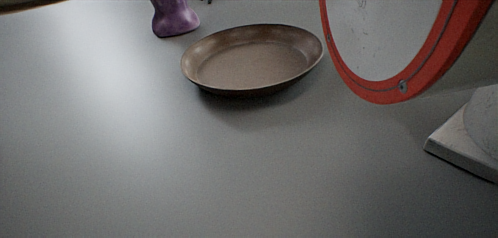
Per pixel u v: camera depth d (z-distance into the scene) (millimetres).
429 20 90
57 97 421
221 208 233
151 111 360
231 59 434
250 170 260
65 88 440
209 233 217
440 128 250
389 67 116
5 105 422
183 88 395
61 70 497
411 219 205
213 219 226
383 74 121
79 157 307
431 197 217
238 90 320
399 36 106
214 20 599
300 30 433
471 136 237
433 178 230
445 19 84
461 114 260
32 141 342
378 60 123
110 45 561
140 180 269
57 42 618
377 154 257
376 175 239
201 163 276
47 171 296
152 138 316
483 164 218
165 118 344
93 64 499
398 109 301
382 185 231
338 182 238
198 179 260
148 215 237
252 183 248
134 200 252
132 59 495
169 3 524
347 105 317
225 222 222
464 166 230
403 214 209
